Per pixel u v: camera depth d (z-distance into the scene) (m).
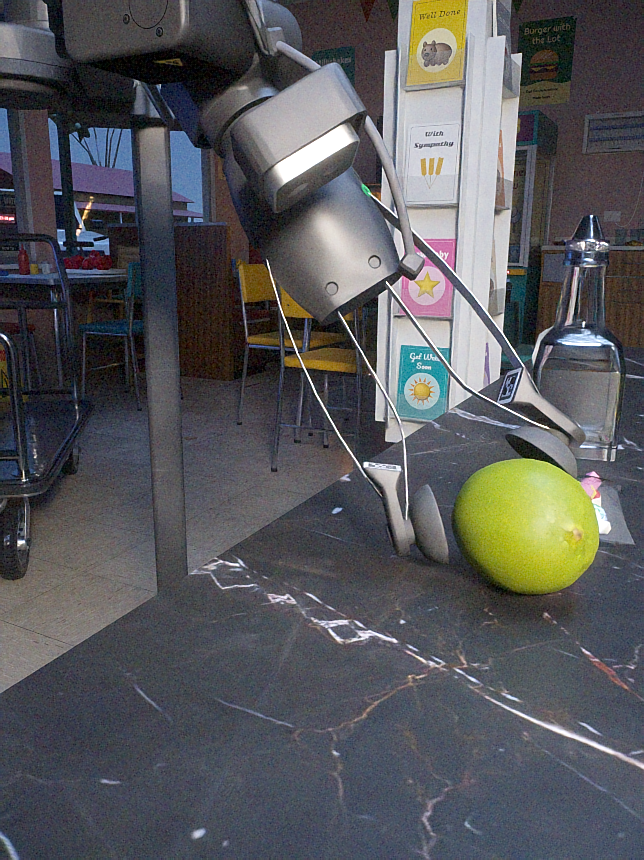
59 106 0.694
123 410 4.109
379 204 0.363
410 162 1.627
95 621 1.770
